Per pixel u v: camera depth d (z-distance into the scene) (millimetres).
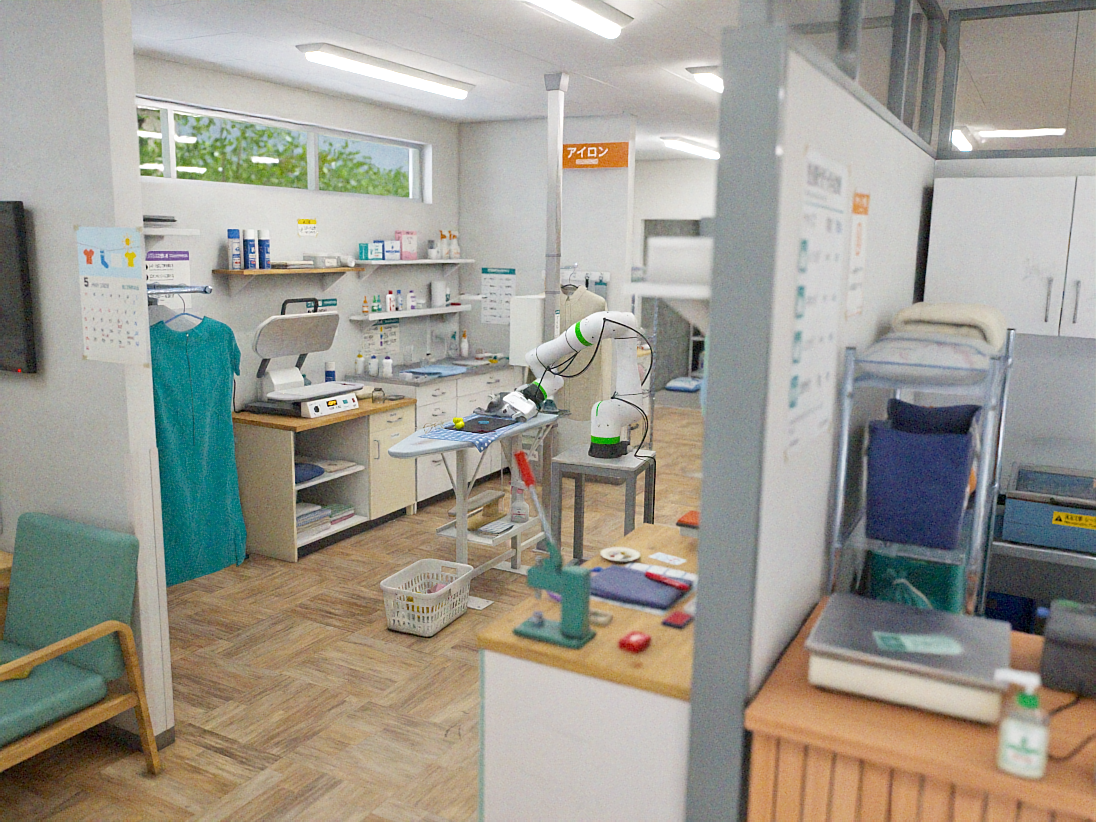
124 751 3145
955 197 3163
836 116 1926
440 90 5054
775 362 1685
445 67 4712
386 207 6271
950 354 2217
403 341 6586
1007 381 2825
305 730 3303
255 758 3119
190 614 4297
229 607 4387
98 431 2998
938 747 1573
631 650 1962
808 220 1795
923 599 2430
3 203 2959
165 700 3156
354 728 3323
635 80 4989
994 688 1602
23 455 3216
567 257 6650
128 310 2838
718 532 1698
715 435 1673
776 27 1517
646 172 9694
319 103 5613
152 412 2997
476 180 6916
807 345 1895
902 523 2269
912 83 4919
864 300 2434
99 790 2921
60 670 2866
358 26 3834
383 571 4901
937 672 1642
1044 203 3040
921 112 3476
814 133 1773
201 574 3530
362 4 3472
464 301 7126
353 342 6111
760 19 1527
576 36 3949
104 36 2716
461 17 3648
